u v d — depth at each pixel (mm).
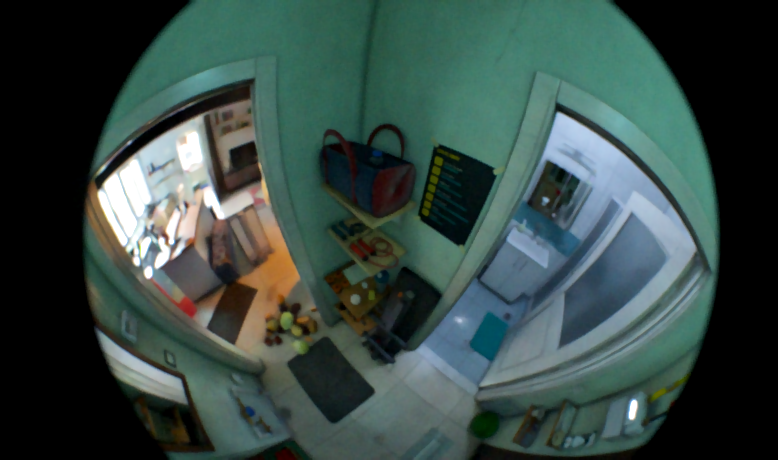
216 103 820
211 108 806
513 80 301
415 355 1593
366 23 396
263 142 488
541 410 641
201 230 1487
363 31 425
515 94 322
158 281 867
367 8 330
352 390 1248
